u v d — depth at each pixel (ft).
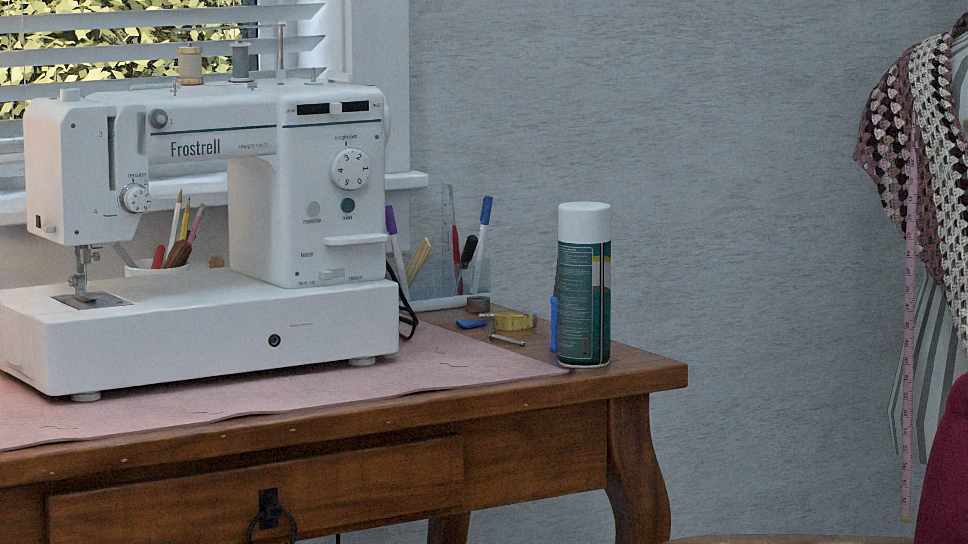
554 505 11.016
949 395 7.548
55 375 7.988
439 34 10.274
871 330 11.973
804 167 11.557
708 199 11.251
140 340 8.134
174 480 7.763
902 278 12.038
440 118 10.342
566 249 8.594
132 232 8.215
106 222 8.157
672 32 10.980
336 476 8.090
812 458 11.881
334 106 8.463
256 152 8.429
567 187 10.780
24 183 9.755
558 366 8.689
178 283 8.668
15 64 9.422
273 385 8.341
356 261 8.655
